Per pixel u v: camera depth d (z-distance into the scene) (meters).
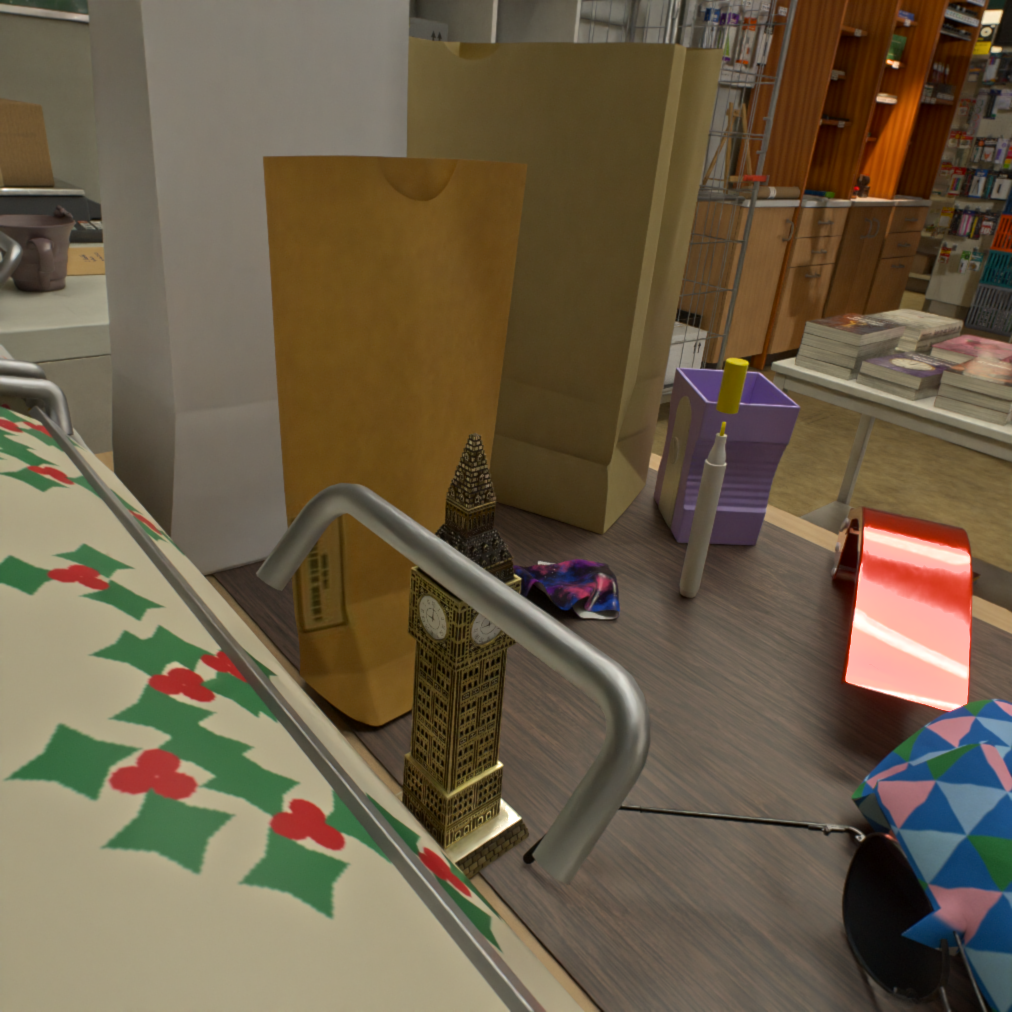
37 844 0.080
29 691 0.101
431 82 0.524
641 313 0.529
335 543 0.351
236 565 0.505
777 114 4.024
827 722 0.414
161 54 0.368
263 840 0.090
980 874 0.252
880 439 3.536
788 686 0.439
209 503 0.478
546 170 0.511
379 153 0.474
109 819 0.085
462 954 0.088
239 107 0.403
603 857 0.328
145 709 0.105
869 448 3.420
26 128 1.432
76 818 0.084
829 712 0.422
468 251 0.352
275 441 0.493
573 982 0.280
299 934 0.079
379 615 0.377
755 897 0.316
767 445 0.552
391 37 0.454
